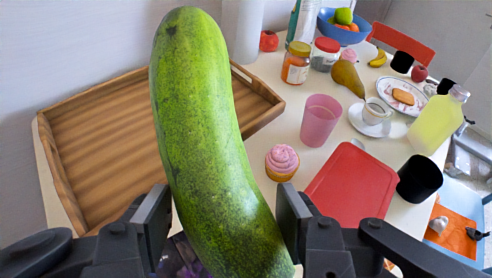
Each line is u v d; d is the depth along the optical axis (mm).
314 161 428
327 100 453
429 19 1824
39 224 408
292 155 367
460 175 1501
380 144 509
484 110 1910
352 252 69
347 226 278
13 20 245
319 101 456
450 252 605
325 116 472
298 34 700
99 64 405
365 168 363
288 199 93
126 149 328
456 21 1701
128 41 440
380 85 699
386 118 570
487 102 1870
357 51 888
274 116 479
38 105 316
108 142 324
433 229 651
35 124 292
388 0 1995
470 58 1744
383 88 700
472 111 1987
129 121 370
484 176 1546
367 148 490
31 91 297
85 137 312
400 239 66
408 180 386
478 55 1696
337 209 295
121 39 424
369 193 326
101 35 381
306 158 429
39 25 269
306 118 413
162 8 469
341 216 288
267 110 493
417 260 55
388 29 1147
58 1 277
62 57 326
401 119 606
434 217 704
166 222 83
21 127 306
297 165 375
